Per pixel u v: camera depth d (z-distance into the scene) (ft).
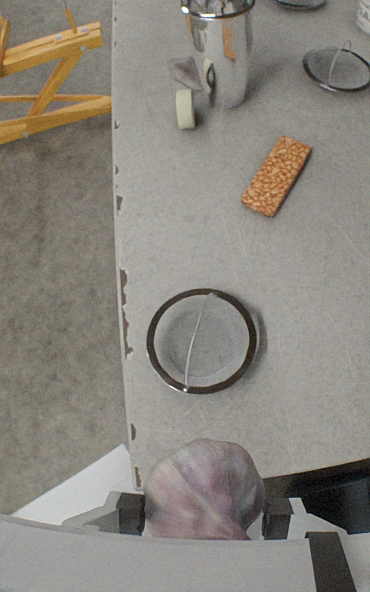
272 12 2.246
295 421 1.441
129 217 1.807
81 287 5.091
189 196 1.809
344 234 1.667
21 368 4.819
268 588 0.311
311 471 4.058
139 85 2.098
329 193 1.740
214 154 1.874
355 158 1.790
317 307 1.576
